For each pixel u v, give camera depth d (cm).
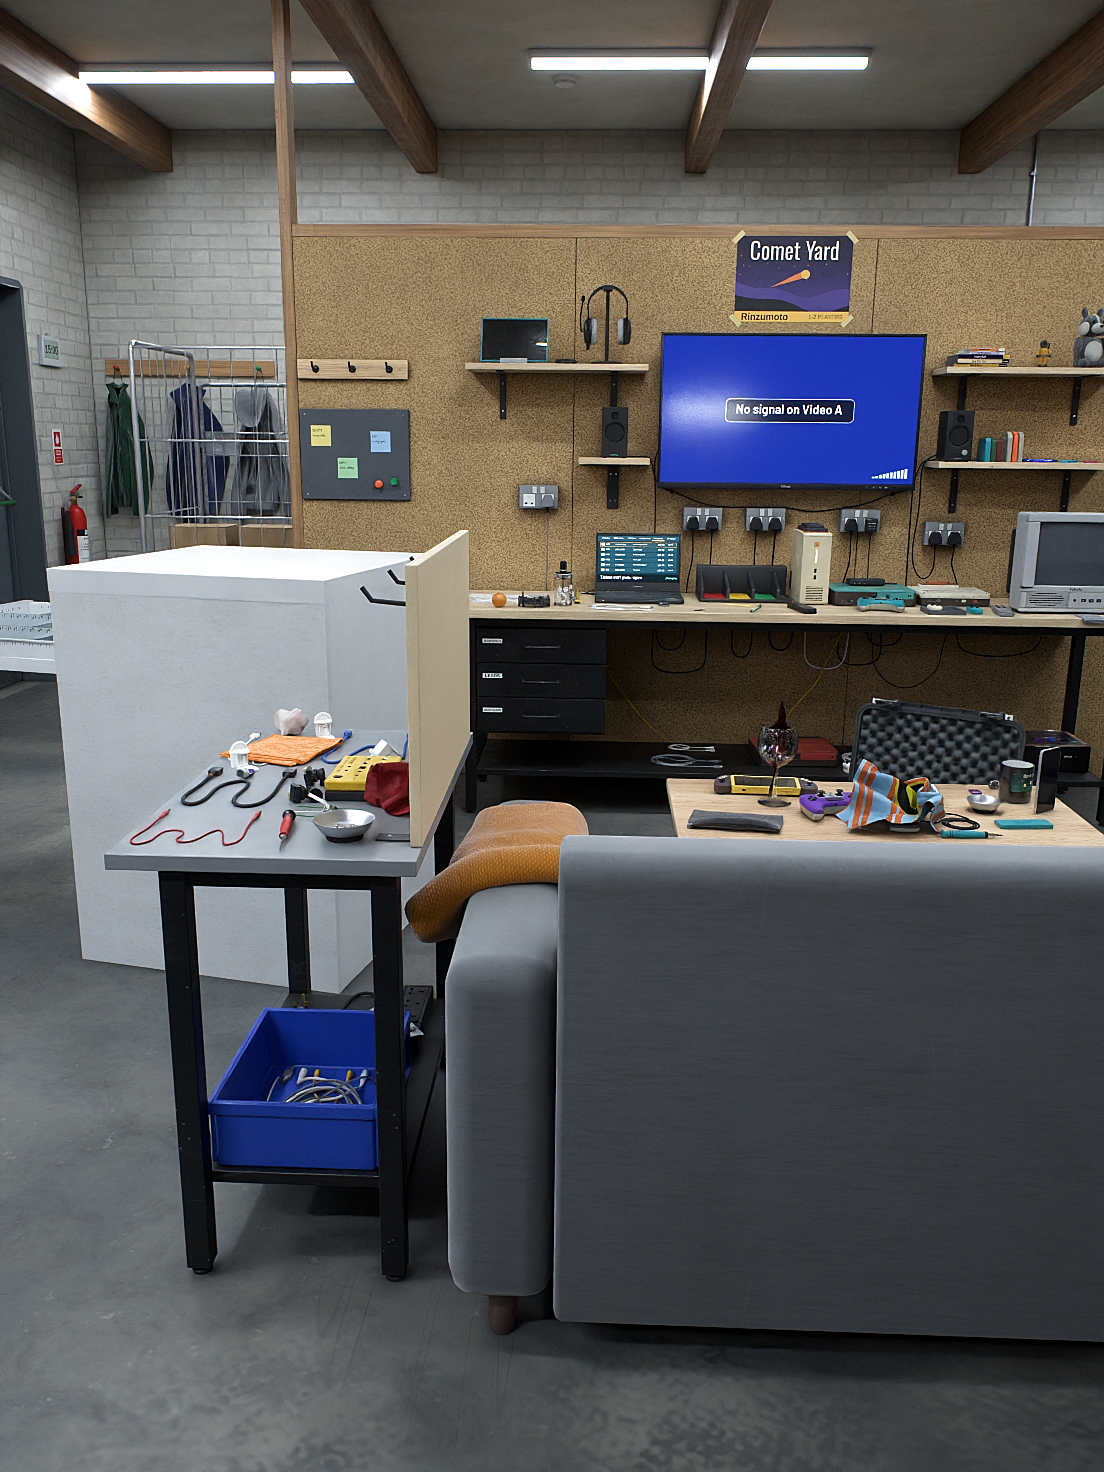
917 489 459.3
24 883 368.6
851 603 434.9
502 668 428.4
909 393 442.1
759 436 448.0
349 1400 171.9
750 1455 163.2
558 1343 183.1
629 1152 168.0
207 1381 175.1
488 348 442.7
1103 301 440.4
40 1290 193.3
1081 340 431.3
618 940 160.3
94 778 301.7
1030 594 418.5
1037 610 419.6
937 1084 163.5
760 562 468.5
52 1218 211.1
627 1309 174.2
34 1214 212.2
